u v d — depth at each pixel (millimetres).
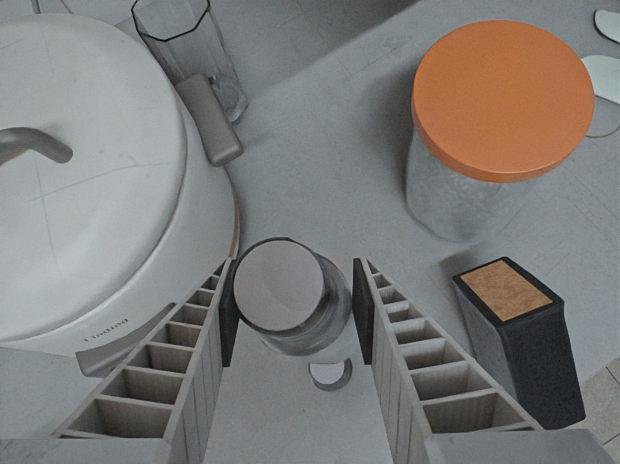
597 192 482
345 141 528
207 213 382
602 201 479
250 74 567
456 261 478
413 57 549
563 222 477
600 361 438
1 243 292
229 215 439
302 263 137
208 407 113
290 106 548
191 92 399
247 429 456
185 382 95
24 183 299
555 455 71
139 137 310
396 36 559
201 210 369
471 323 405
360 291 143
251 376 469
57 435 81
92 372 376
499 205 447
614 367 1255
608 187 482
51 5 545
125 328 366
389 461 434
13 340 308
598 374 1255
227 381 470
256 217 515
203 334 112
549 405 359
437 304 469
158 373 98
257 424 456
